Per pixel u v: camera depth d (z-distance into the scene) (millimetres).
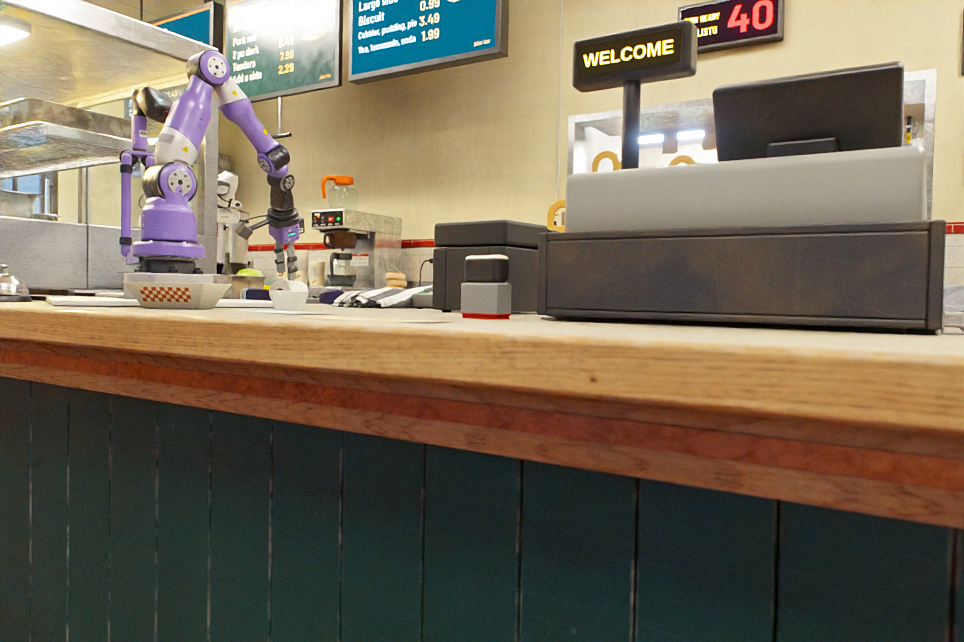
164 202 1249
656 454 542
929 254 646
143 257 1264
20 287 1282
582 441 575
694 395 467
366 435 713
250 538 808
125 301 1088
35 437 1060
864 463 466
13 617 1102
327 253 4202
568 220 867
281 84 3657
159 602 901
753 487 505
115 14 1632
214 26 3920
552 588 604
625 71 855
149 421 908
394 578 696
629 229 826
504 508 629
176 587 882
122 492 941
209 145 1853
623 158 866
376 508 707
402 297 1389
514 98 3517
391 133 3934
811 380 429
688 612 543
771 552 510
